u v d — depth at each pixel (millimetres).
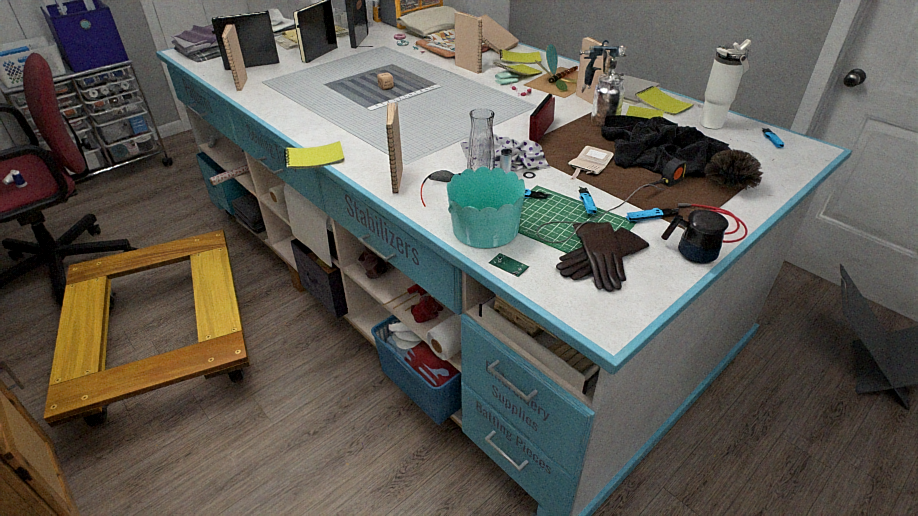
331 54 2426
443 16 2630
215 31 2183
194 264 2337
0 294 2552
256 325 2388
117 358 2247
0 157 2064
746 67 1699
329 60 2367
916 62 1982
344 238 1953
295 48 2492
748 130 1827
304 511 1750
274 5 3894
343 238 1950
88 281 2257
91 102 3037
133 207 3110
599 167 1623
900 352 2084
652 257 1313
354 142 1779
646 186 1497
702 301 1411
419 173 1624
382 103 2002
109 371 1891
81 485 1820
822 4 2053
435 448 1921
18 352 2274
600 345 1099
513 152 1667
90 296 2187
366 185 1574
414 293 1907
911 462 1859
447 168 1645
